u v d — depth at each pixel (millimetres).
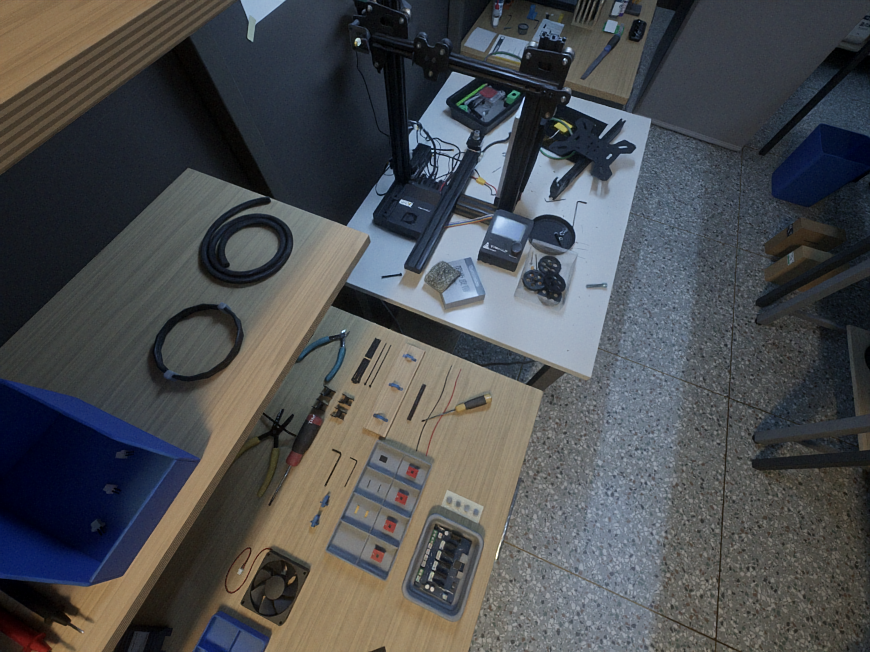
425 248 845
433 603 588
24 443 342
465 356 1598
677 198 2075
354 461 691
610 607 1225
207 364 396
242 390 385
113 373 387
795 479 1432
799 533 1349
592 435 1472
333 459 691
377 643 575
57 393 351
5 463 333
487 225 957
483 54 1301
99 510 328
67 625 296
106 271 441
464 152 1058
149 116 450
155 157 475
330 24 685
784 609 1244
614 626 1203
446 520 632
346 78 791
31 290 402
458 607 586
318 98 730
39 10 156
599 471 1413
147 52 168
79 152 397
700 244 1934
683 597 1247
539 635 1185
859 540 1347
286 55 614
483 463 699
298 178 763
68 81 146
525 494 1366
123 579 310
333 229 483
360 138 937
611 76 1276
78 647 290
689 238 1949
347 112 841
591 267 912
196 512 343
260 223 477
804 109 1997
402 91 729
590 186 1036
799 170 1944
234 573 607
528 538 1304
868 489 1427
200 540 625
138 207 478
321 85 724
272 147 662
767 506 1384
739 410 1545
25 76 137
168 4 169
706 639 1199
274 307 429
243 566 608
